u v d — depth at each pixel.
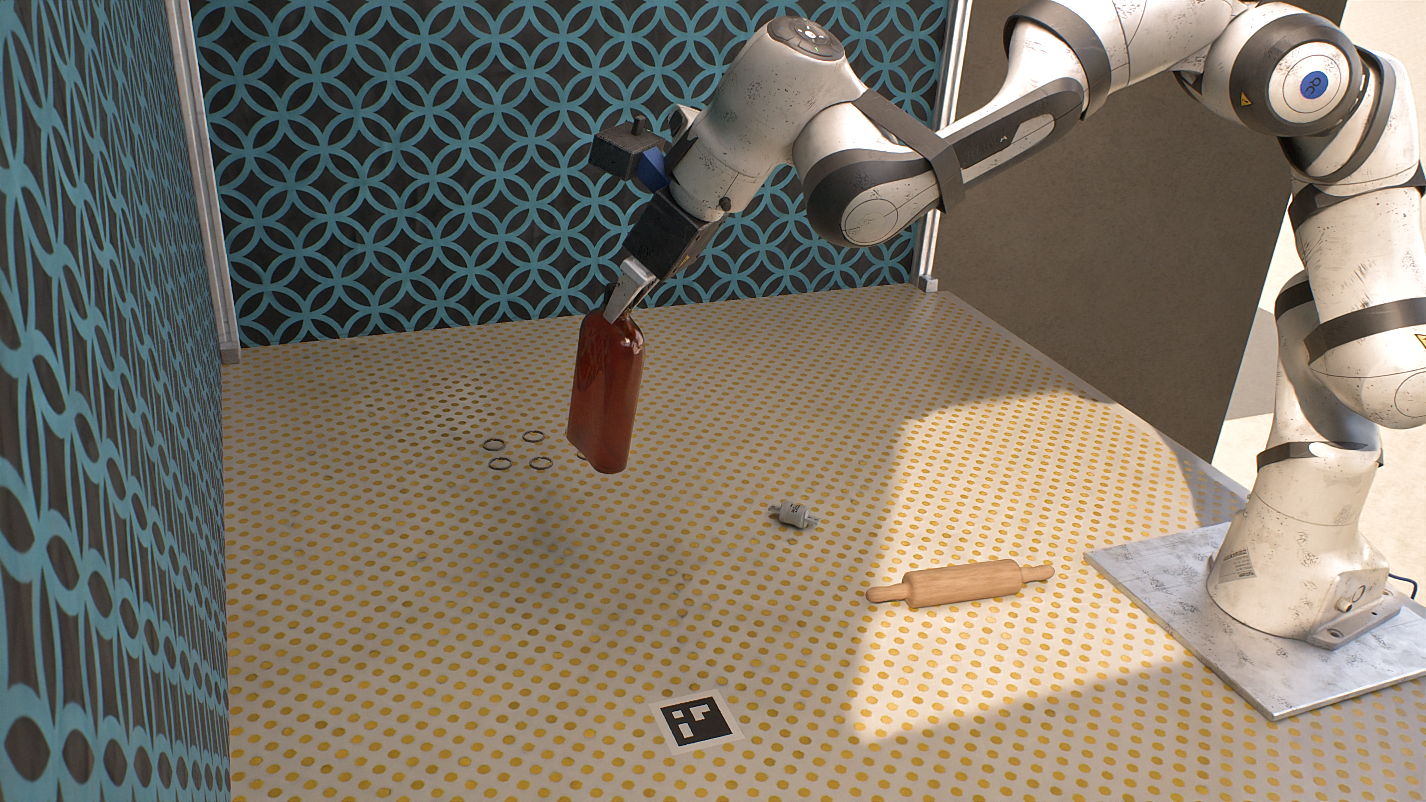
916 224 2.175
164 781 0.625
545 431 1.607
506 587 1.275
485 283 1.903
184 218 1.366
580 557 1.336
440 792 1.001
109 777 0.477
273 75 1.637
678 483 1.499
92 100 0.700
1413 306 1.055
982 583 1.278
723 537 1.390
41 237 0.487
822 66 0.965
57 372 0.484
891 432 1.661
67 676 0.425
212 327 1.644
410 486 1.456
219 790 0.898
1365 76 0.973
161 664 0.675
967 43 2.218
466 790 1.005
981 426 1.694
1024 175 2.413
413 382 1.723
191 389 1.146
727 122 1.006
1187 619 1.271
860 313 2.073
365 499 1.423
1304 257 1.111
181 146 1.482
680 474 1.520
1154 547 1.401
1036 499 1.511
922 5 1.971
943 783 1.044
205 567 1.039
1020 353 1.948
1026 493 1.524
